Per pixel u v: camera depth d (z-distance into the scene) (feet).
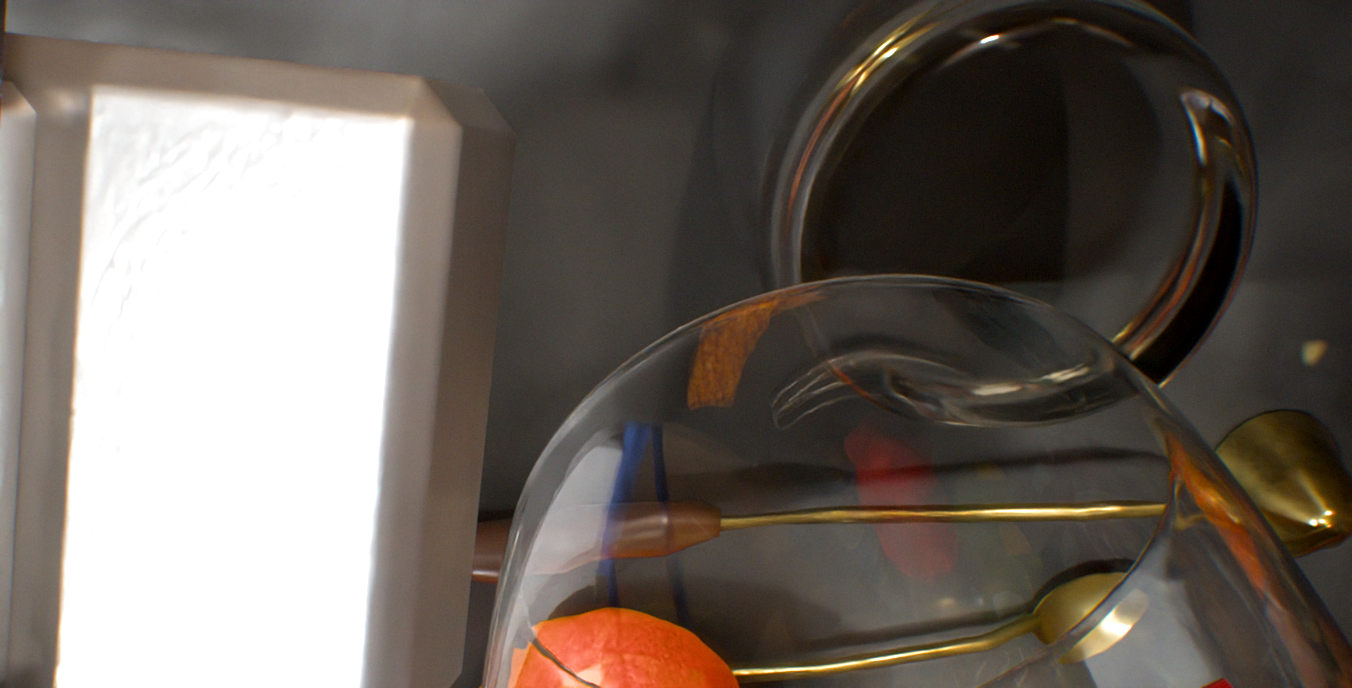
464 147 0.186
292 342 0.185
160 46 1.126
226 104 0.182
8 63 0.187
